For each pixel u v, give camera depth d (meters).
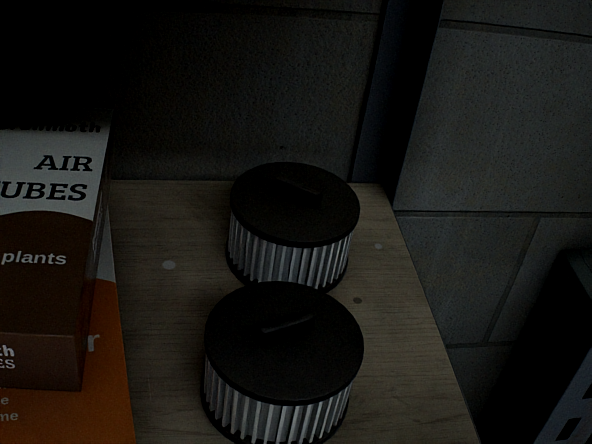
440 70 0.695
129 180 0.713
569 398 0.357
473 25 0.667
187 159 0.720
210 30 0.637
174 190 0.709
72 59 0.634
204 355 0.556
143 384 0.526
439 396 0.550
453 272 0.875
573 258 0.861
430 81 0.701
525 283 0.908
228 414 0.492
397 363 0.572
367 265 0.659
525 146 0.768
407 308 0.622
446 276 0.878
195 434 0.499
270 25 0.642
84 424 0.407
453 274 0.877
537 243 0.865
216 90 0.676
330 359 0.484
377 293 0.632
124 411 0.418
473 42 0.679
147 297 0.595
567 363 0.850
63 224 0.463
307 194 0.603
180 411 0.512
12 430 0.395
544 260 0.886
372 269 0.655
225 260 0.641
